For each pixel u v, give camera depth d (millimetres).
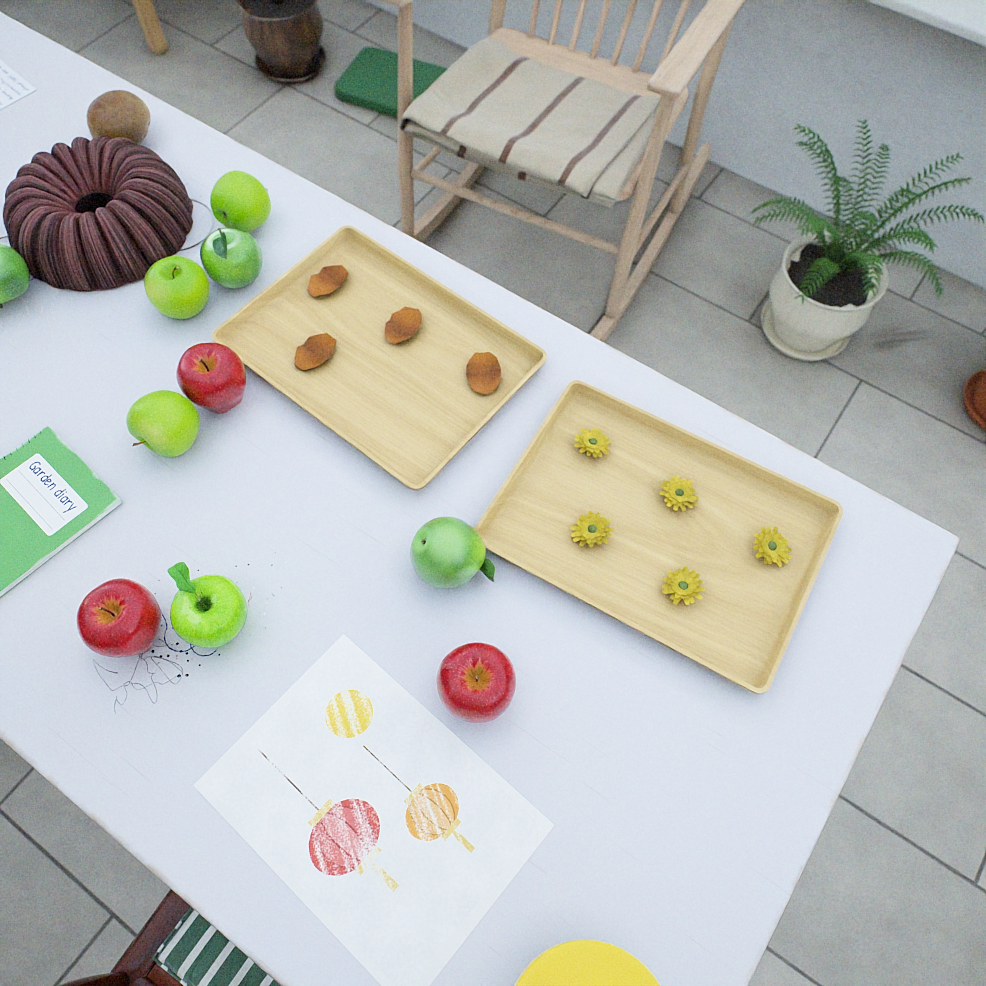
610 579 936
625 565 945
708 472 1003
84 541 950
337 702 869
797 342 1938
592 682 883
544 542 956
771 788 836
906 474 1837
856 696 880
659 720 866
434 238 2142
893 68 1833
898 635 912
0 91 1302
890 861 1470
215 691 873
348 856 800
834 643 907
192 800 822
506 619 914
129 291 1121
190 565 938
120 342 1081
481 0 2345
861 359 1982
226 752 844
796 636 910
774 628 912
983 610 1692
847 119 1979
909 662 1639
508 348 1085
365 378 1059
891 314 2048
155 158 1142
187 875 791
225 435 1018
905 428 1893
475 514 973
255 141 2299
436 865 798
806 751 853
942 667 1635
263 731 854
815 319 1834
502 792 830
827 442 1873
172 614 843
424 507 977
